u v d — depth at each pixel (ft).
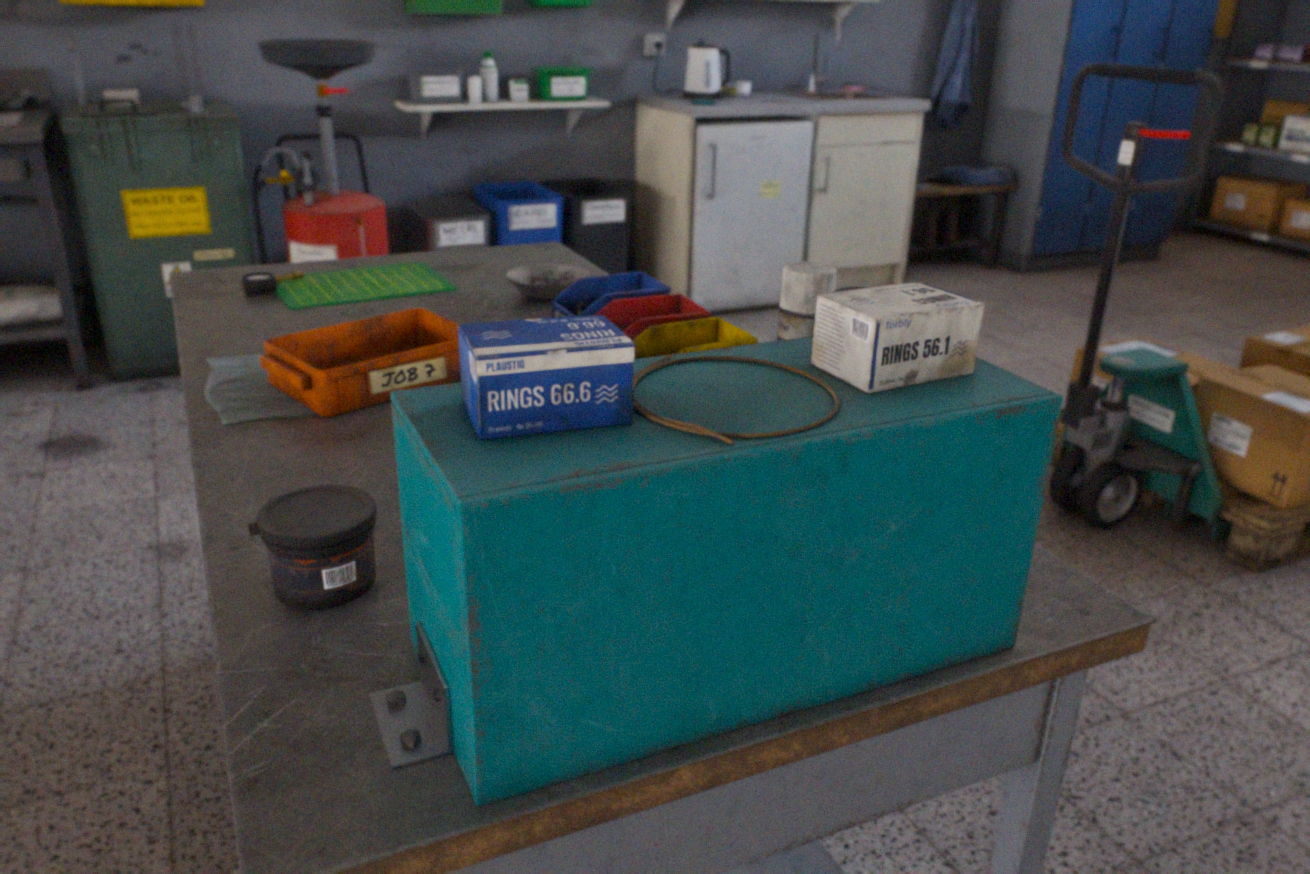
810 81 16.350
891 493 2.502
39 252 12.997
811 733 2.630
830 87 16.852
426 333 5.135
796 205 15.071
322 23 13.381
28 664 7.236
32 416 11.273
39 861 5.636
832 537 2.474
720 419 2.437
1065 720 3.267
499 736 2.272
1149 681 7.342
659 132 14.968
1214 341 14.690
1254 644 7.793
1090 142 17.377
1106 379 10.201
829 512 2.439
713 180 14.188
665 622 2.352
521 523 2.093
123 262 11.807
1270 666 7.539
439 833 2.250
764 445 2.303
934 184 17.562
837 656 2.637
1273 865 5.803
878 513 2.509
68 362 12.859
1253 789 6.359
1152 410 9.398
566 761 2.382
